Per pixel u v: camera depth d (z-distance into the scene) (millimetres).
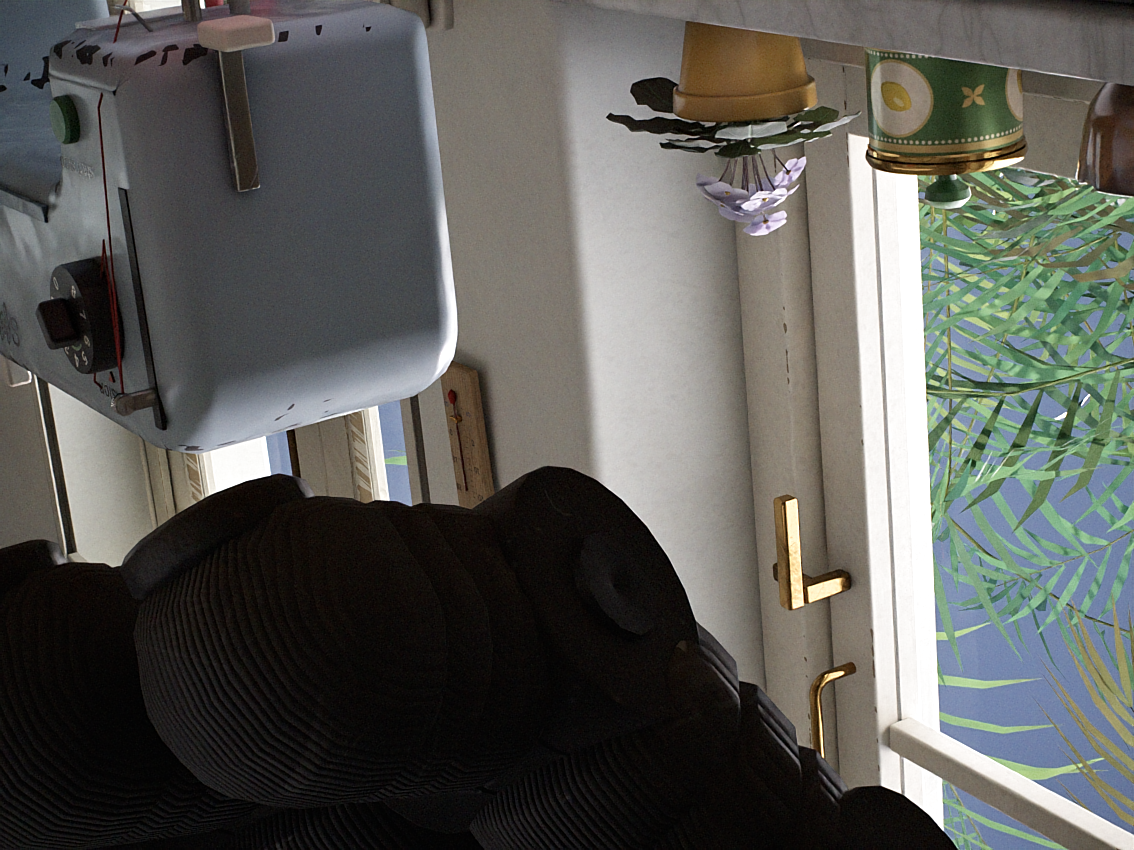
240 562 97
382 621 97
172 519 98
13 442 2942
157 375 717
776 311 1541
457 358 1697
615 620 110
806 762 119
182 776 110
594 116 1483
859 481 1542
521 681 105
